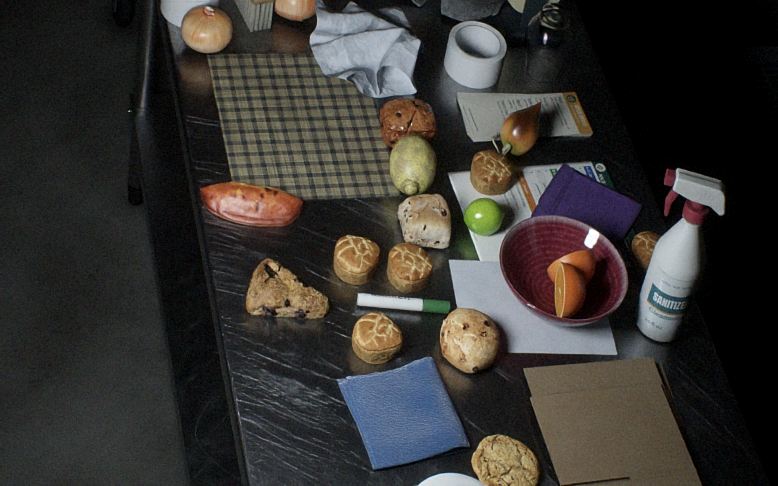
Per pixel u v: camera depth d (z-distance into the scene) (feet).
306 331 8.558
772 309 11.925
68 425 11.531
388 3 10.315
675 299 8.723
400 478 8.079
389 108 9.466
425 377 8.423
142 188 11.964
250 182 9.145
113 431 11.563
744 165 12.812
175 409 11.769
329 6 10.202
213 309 8.634
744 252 12.292
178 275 11.402
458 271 8.996
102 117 13.461
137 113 12.317
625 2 14.704
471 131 9.688
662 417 8.524
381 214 9.170
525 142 9.528
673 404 8.629
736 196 12.517
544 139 9.775
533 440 8.362
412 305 8.730
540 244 9.056
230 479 10.427
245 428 8.110
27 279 12.280
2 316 12.027
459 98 9.856
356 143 9.478
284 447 8.078
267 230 8.952
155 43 12.038
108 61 13.883
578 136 9.841
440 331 8.710
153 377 11.912
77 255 12.506
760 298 12.086
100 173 13.071
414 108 9.451
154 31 11.960
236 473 10.463
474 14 10.255
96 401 11.698
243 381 8.288
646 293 8.821
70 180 12.971
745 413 11.565
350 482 8.015
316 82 9.743
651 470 8.297
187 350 11.009
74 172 13.031
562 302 8.643
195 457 10.487
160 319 12.255
